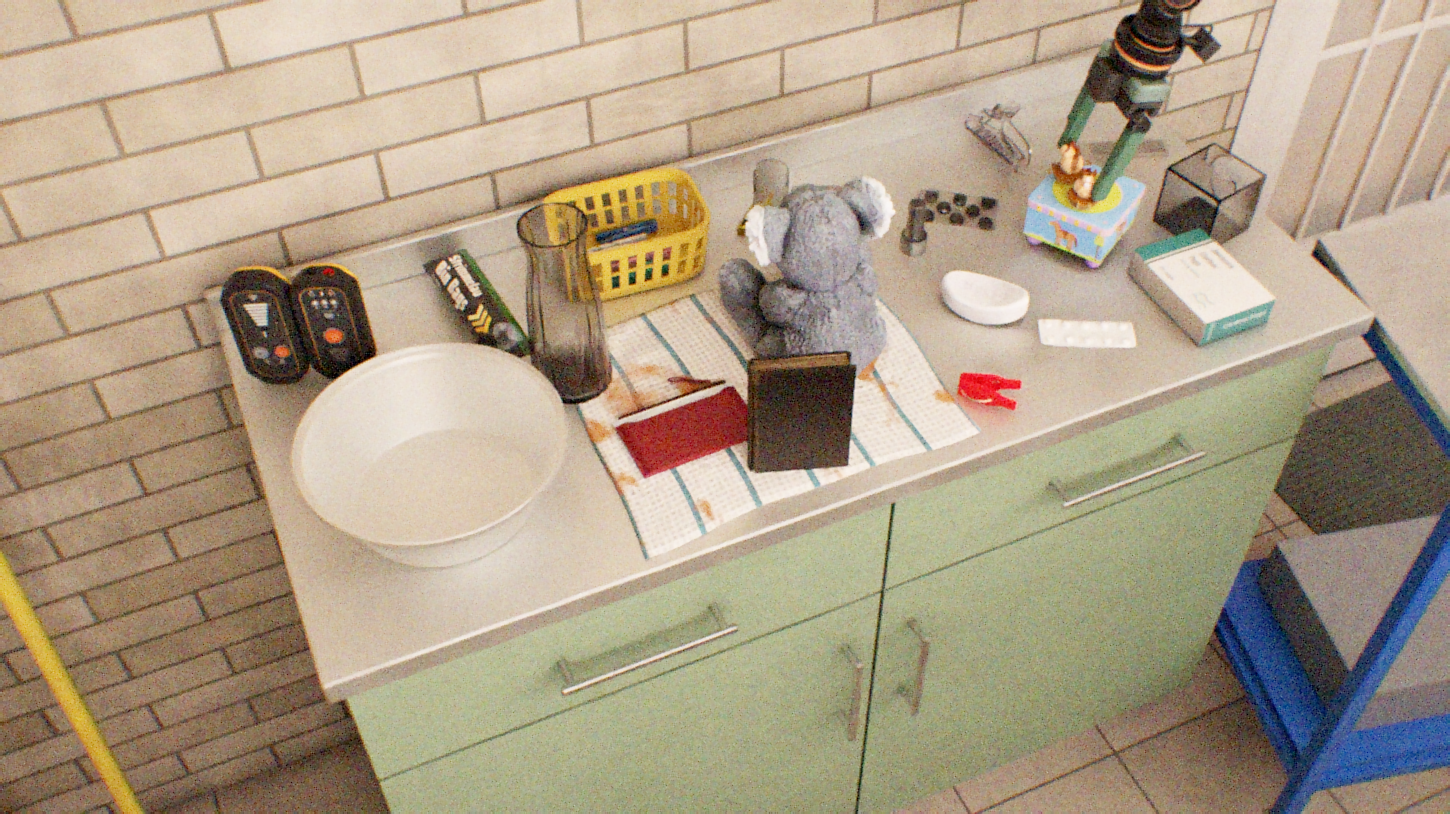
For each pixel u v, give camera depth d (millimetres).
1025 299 1490
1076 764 2113
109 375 1512
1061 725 1999
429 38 1395
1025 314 1522
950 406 1427
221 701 1959
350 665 1226
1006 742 1959
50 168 1325
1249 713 2171
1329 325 1508
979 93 1736
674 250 1514
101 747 1660
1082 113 1518
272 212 1457
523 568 1296
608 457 1383
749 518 1334
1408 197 2363
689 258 1532
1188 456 1538
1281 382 1582
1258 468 1704
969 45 1697
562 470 1376
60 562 1664
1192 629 1957
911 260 1583
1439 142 2288
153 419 1576
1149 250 1540
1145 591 1810
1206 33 1439
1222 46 1885
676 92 1565
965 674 1759
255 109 1370
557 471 1270
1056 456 1491
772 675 1561
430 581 1286
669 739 1564
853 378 1283
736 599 1425
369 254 1524
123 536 1677
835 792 1840
